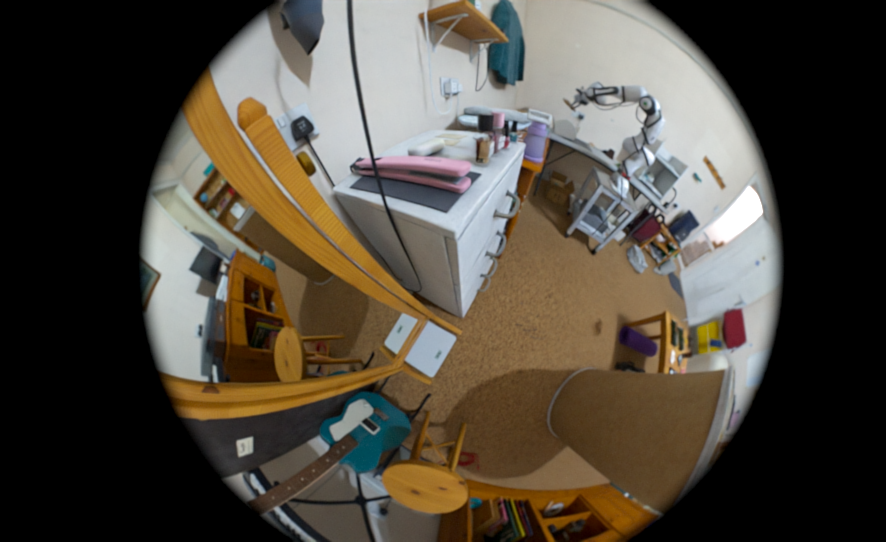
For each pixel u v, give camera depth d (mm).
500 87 607
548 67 464
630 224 1122
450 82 304
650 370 463
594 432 207
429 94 321
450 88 328
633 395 188
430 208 182
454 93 389
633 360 579
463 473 350
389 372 524
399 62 153
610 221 1302
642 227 900
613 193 598
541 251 1108
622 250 1114
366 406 409
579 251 1107
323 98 105
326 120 149
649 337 588
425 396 660
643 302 806
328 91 101
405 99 274
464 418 588
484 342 824
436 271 318
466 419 584
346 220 366
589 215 908
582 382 517
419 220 180
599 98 318
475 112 444
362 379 345
